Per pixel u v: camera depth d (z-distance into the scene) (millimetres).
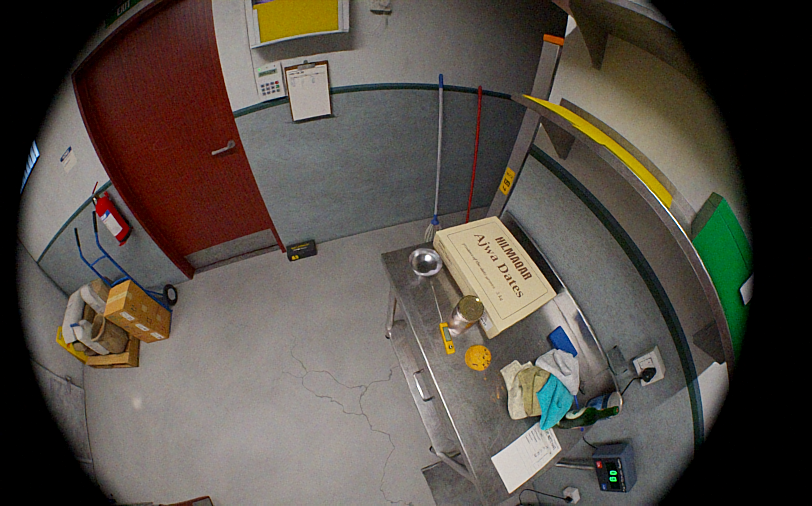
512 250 706
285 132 1105
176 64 533
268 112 970
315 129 1161
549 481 604
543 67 447
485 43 915
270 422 1056
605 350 462
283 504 704
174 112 741
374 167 1520
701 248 91
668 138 160
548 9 615
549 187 611
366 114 1189
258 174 1239
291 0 466
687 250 119
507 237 743
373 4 626
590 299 528
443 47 925
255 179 1256
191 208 1273
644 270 323
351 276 1739
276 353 1346
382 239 1971
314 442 1013
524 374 491
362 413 1150
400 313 1564
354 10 656
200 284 1624
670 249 233
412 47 902
